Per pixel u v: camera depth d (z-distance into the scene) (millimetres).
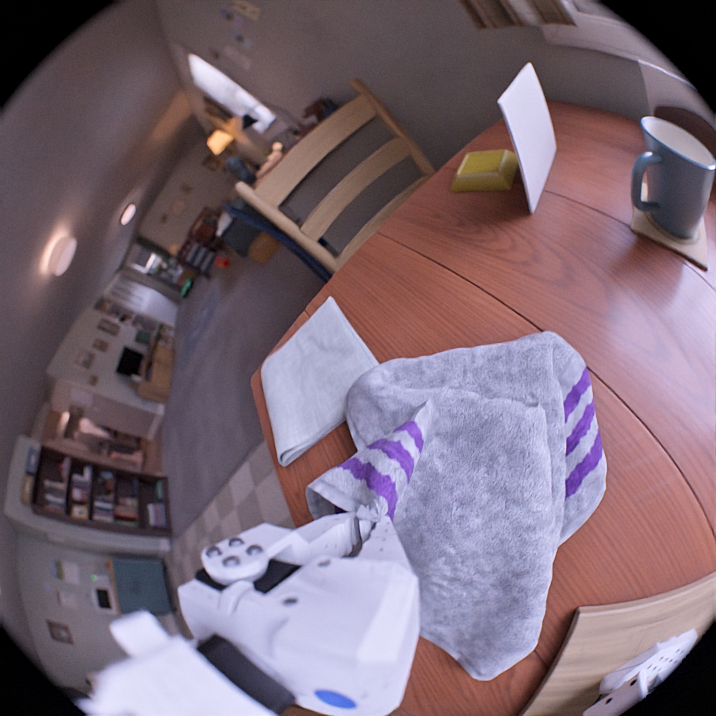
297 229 530
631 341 122
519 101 120
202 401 2501
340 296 345
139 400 3380
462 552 130
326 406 282
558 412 133
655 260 111
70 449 2876
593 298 150
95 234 2122
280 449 282
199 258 4159
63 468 1513
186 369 3372
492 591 113
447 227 270
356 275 340
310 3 217
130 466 3898
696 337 78
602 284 146
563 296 168
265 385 359
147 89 831
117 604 1168
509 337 190
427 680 107
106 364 3178
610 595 69
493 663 79
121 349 3669
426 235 286
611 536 91
